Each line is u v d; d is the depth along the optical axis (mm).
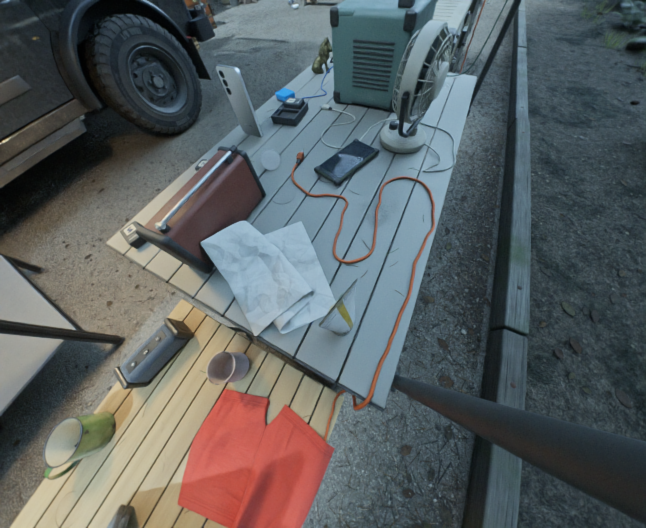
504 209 1236
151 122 1690
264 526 382
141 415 484
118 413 488
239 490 409
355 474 735
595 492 53
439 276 1088
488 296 1019
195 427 468
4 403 706
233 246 362
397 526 664
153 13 1532
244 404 483
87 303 1136
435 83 375
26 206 1608
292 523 379
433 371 879
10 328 644
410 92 367
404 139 492
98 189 1638
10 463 789
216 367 476
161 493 414
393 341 300
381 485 716
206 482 417
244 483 413
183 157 1768
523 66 2049
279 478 416
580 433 60
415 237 385
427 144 502
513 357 797
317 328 316
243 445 445
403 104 377
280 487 409
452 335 944
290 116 600
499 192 1350
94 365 969
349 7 454
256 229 388
